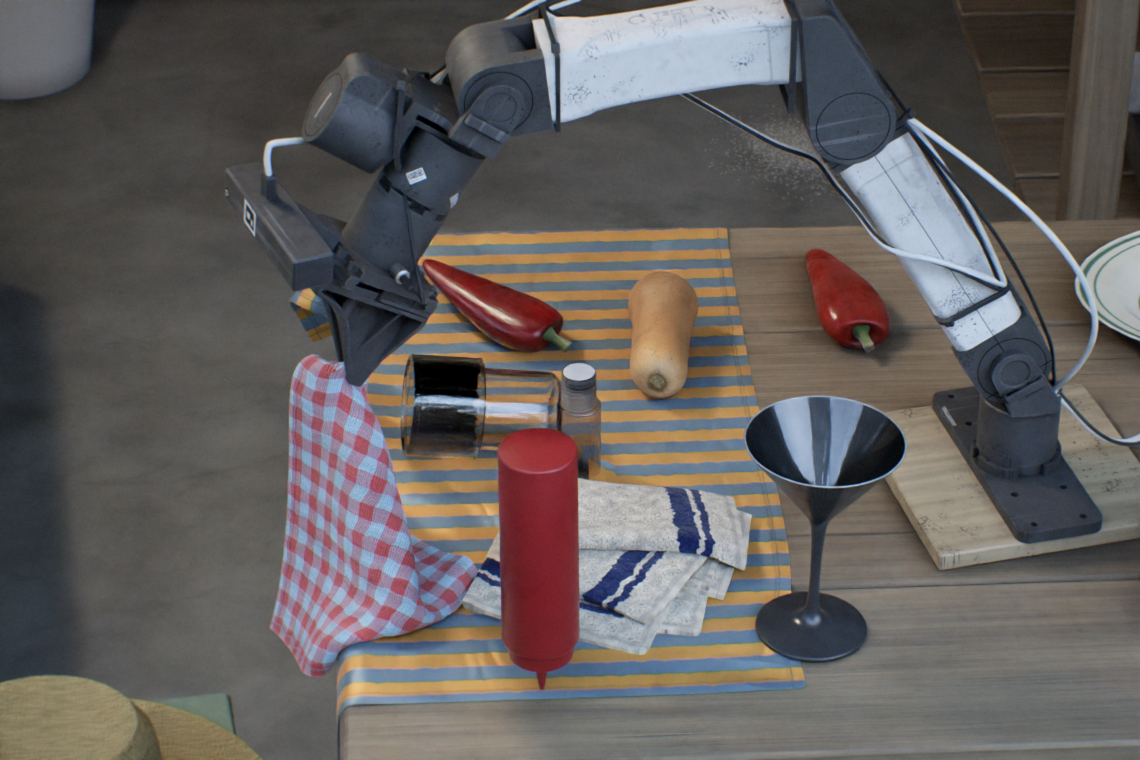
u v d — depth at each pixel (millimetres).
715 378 2640
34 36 4540
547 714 2275
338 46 4753
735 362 2661
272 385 3990
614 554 2393
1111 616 2382
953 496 2481
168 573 3661
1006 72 4269
